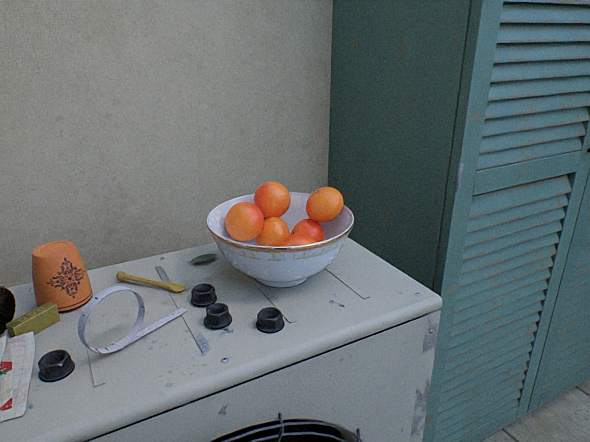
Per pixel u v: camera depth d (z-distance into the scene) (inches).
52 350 22.45
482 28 32.92
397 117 41.87
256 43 44.89
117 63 39.58
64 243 25.90
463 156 36.56
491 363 50.73
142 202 44.80
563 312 54.93
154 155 43.81
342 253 32.12
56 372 20.49
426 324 27.11
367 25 43.13
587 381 67.82
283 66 47.08
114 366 21.37
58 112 38.68
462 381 48.62
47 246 25.55
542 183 44.39
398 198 43.88
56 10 36.20
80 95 39.04
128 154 42.61
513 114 37.88
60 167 40.20
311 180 53.63
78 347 22.66
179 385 20.23
